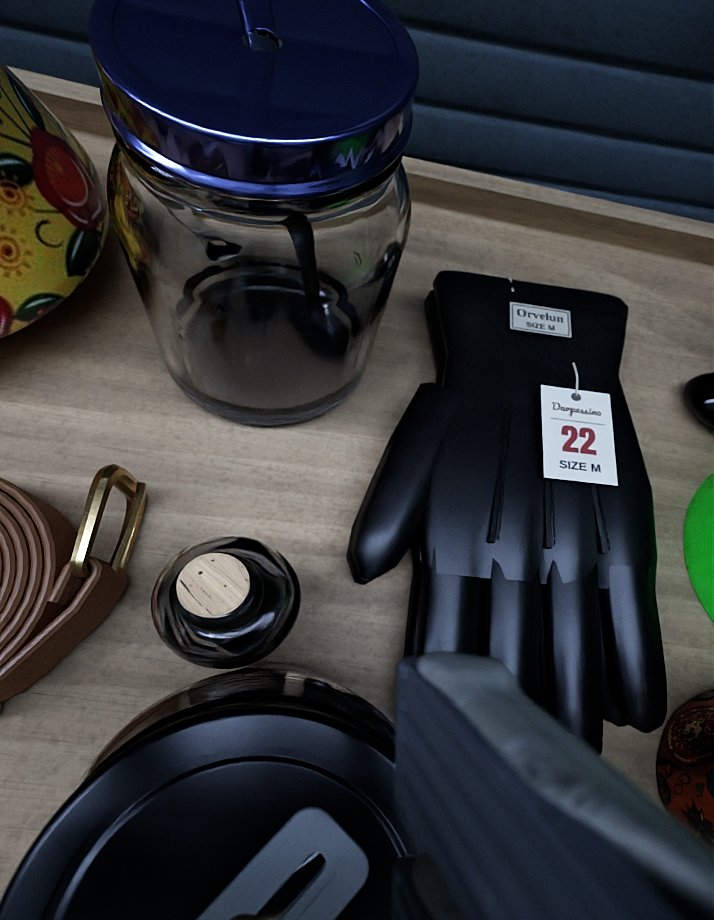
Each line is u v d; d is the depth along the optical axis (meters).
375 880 0.096
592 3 0.518
